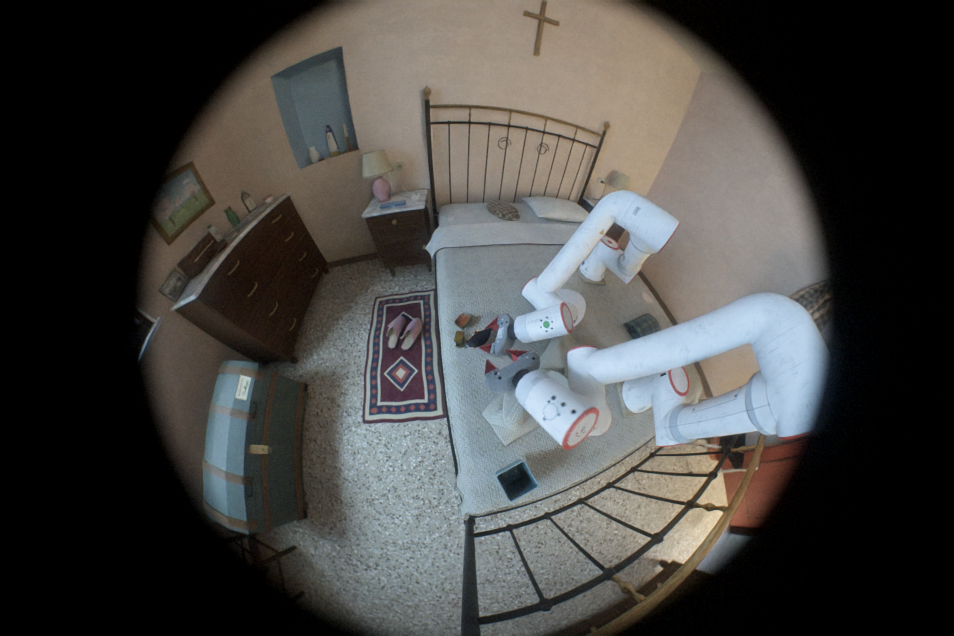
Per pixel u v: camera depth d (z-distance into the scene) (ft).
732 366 2.510
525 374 1.153
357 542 1.405
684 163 2.884
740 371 2.226
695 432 0.703
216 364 1.503
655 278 5.391
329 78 1.368
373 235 3.678
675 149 2.933
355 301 4.477
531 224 3.748
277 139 1.627
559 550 1.619
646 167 3.884
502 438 1.495
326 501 1.745
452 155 3.522
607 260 2.472
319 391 3.014
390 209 3.303
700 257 3.443
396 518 1.897
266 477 1.093
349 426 2.753
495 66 1.856
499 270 2.886
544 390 0.910
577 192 4.806
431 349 3.900
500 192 4.419
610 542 1.549
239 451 0.893
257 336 2.082
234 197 1.709
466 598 0.343
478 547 1.718
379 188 3.202
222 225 1.577
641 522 1.672
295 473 1.702
